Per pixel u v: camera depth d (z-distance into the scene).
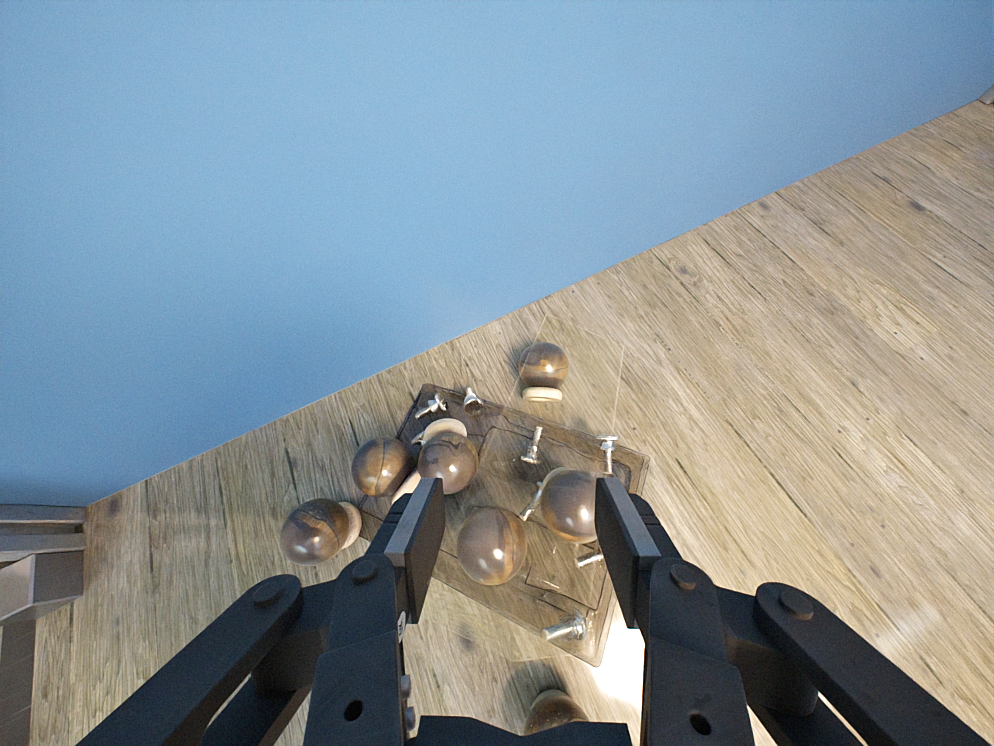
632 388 0.344
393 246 0.239
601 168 0.269
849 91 0.336
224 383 0.274
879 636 0.256
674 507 0.298
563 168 0.252
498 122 0.201
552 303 0.390
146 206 0.158
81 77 0.120
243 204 0.175
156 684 0.056
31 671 0.276
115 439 0.269
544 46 0.179
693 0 0.195
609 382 0.348
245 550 0.301
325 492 0.318
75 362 0.203
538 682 0.255
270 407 0.328
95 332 0.194
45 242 0.152
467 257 0.282
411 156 0.194
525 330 0.378
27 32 0.108
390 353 0.345
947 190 0.430
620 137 0.252
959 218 0.411
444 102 0.179
